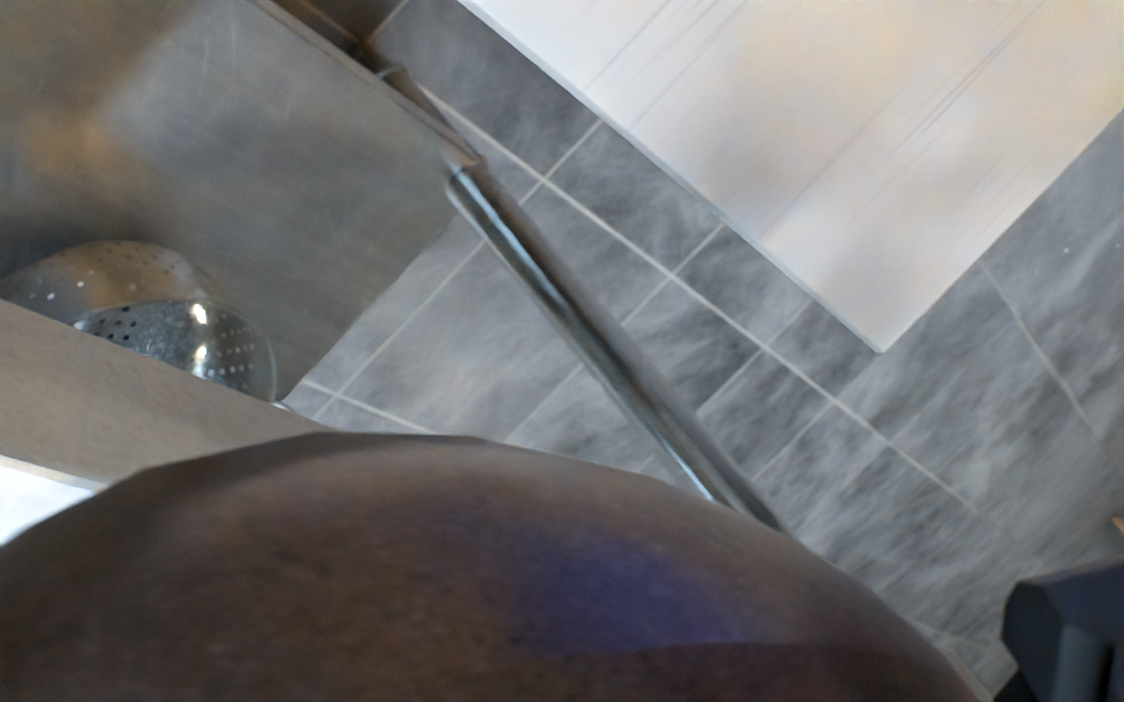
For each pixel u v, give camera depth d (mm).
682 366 2081
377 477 67
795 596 72
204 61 975
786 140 279
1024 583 71
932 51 286
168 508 65
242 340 1102
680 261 1885
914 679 74
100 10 896
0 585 63
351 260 1207
